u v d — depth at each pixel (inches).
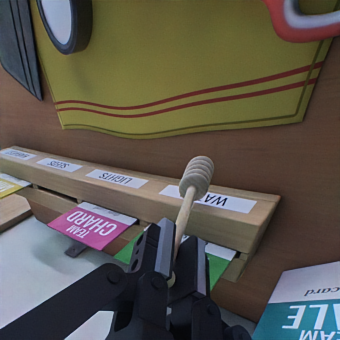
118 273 2.93
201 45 6.09
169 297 4.33
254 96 5.98
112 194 9.10
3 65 11.13
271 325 6.65
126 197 8.68
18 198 23.60
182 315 3.83
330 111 5.44
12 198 23.76
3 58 10.76
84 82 8.87
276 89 5.69
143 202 8.26
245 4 5.32
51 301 2.39
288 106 5.73
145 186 8.61
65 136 11.44
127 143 9.28
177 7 6.02
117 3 6.80
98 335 11.73
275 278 8.80
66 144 11.76
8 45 10.06
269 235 7.90
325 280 6.79
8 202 23.17
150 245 3.89
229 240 6.93
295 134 5.97
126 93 8.03
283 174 6.60
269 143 6.38
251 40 5.52
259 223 6.11
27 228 20.46
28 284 15.17
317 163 6.05
